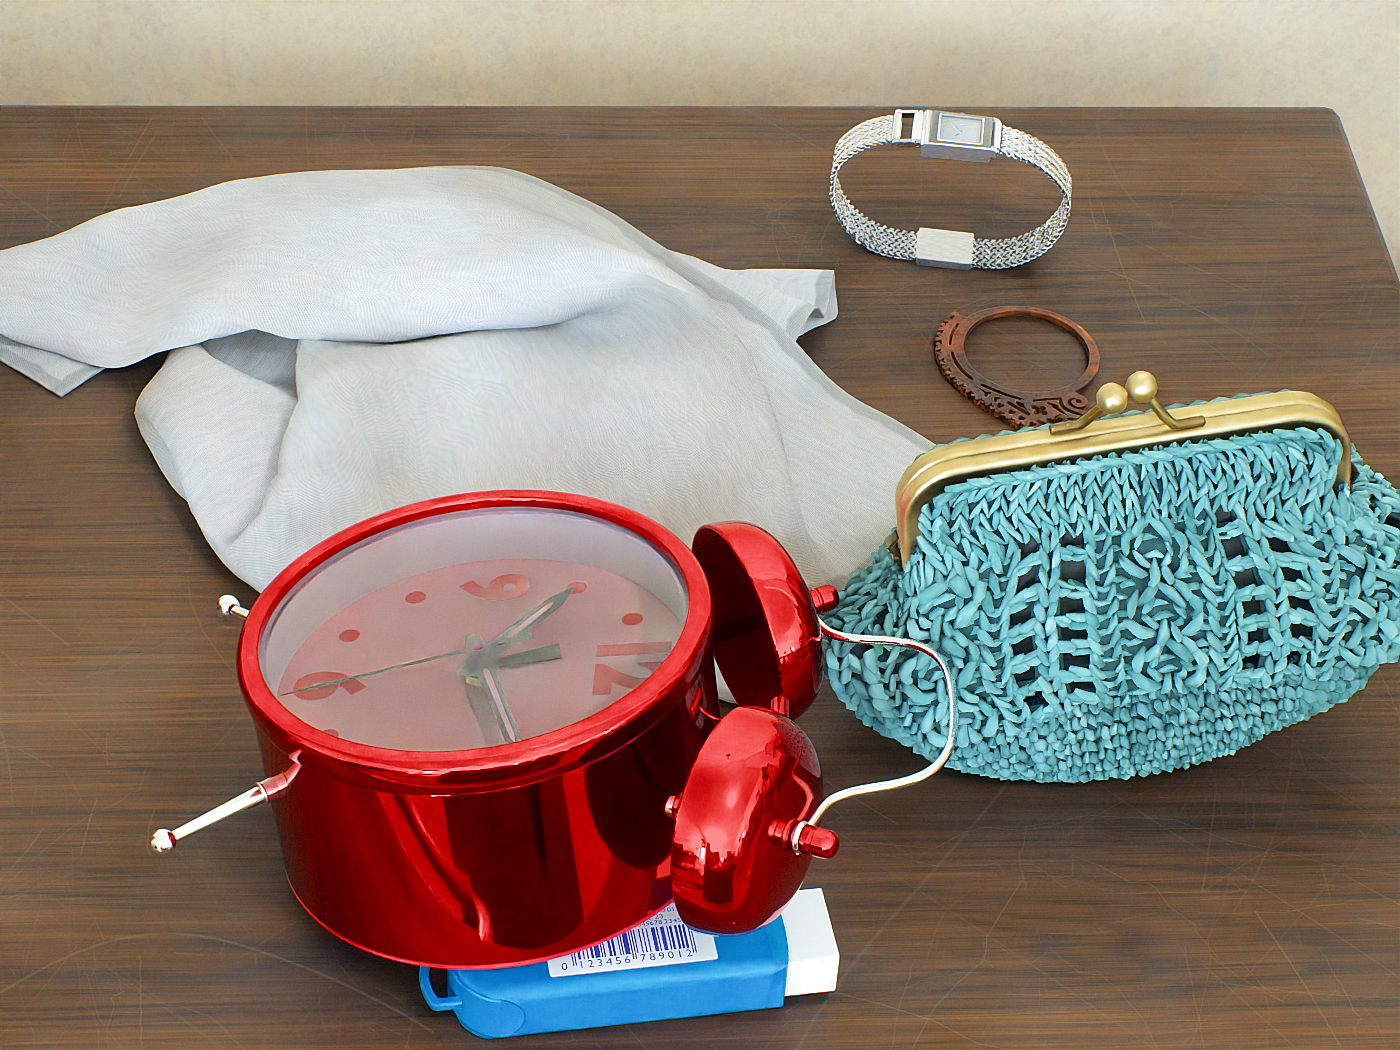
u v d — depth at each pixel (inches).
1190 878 33.68
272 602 32.24
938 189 42.22
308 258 38.58
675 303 38.21
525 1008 31.30
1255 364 39.93
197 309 38.15
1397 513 33.98
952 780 34.52
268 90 46.85
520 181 40.46
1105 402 32.11
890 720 33.71
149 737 34.35
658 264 38.22
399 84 46.94
